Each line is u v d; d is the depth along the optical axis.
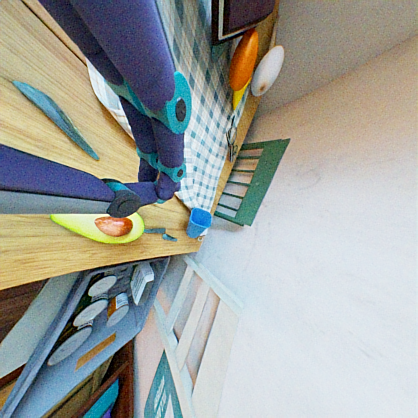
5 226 0.151
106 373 0.905
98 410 0.678
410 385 0.281
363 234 0.319
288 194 0.424
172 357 0.501
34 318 0.411
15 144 0.140
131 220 0.201
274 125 0.530
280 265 0.393
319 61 0.422
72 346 0.427
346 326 0.313
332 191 0.363
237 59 0.256
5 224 0.150
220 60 0.271
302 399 0.343
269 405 0.377
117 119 0.166
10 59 0.133
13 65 0.134
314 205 0.376
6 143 0.138
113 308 0.495
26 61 0.137
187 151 0.271
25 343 0.424
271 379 0.377
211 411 0.408
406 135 0.333
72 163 0.161
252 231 0.476
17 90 0.136
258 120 0.593
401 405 0.285
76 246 0.189
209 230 0.635
